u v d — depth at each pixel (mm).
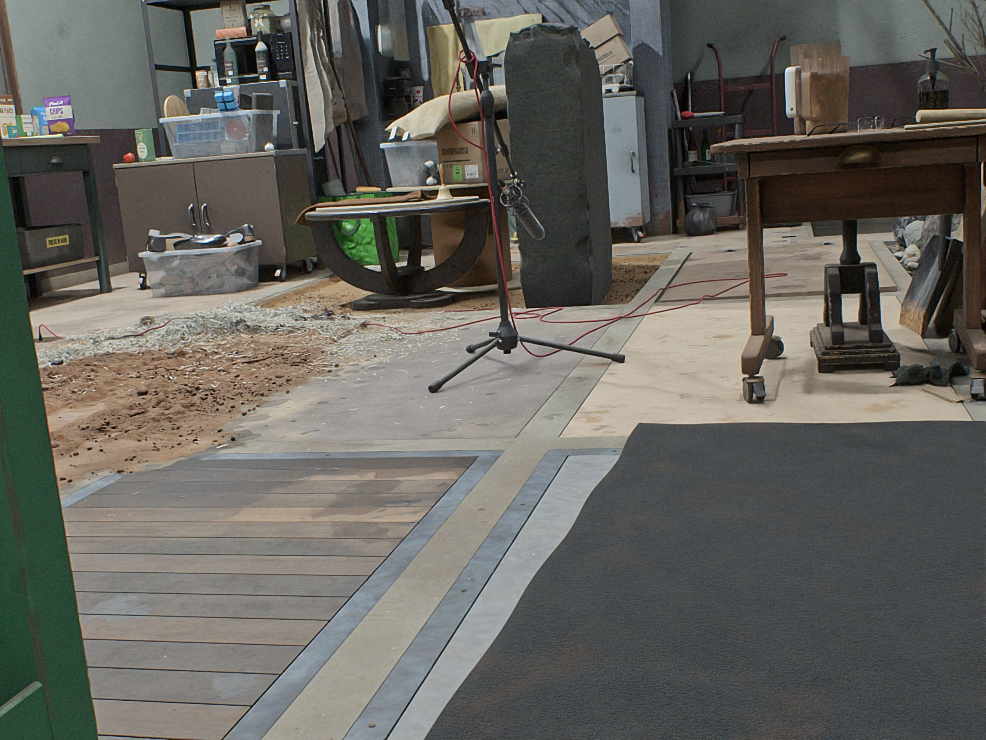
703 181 8119
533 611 1673
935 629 1509
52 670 399
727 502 2083
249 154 6388
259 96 6455
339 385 3466
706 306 4392
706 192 7624
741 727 1305
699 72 7985
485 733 1339
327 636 1662
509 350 3493
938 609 1568
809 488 2122
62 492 2534
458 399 3140
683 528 1967
